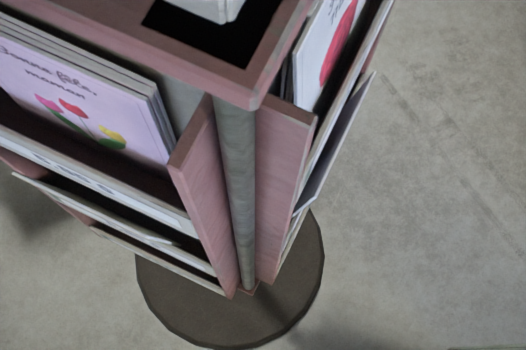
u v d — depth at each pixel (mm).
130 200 459
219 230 512
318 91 441
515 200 1828
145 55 222
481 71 1927
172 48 217
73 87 356
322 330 1731
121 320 1732
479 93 1909
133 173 492
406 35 1954
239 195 409
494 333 1734
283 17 221
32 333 1721
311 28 334
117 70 324
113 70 324
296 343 1722
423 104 1898
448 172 1846
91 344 1715
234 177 368
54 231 1791
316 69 398
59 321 1729
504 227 1808
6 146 498
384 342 1725
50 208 1807
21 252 1775
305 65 360
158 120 355
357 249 1788
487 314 1747
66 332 1722
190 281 1727
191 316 1703
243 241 571
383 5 463
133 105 336
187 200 358
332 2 357
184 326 1697
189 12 221
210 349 1716
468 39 1953
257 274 929
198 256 717
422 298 1756
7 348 1710
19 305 1739
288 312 1709
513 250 1792
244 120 281
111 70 324
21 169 637
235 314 1706
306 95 404
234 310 1709
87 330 1724
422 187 1834
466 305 1752
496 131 1879
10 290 1749
